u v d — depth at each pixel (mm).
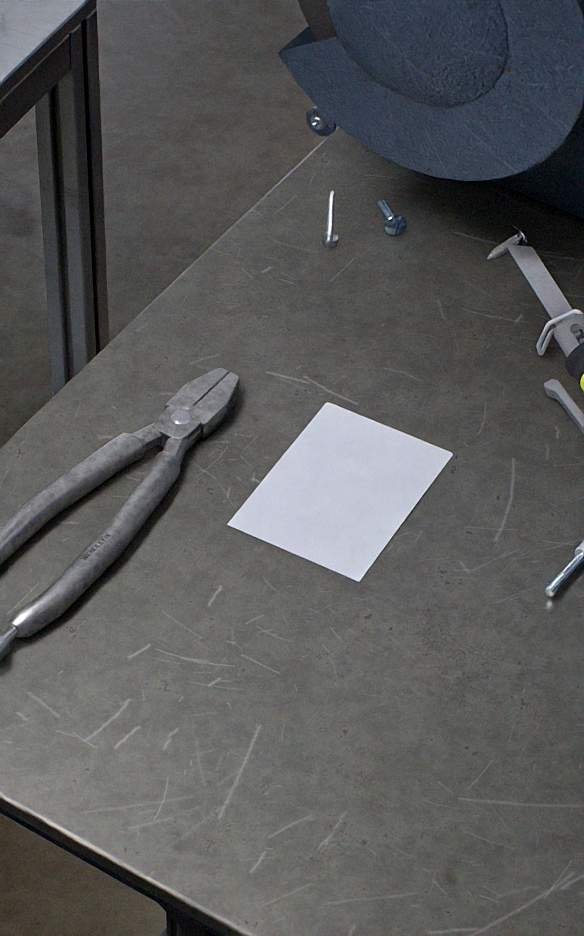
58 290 1936
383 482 1274
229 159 2831
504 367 1339
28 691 1173
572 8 1172
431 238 1416
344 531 1249
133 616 1208
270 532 1248
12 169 2813
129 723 1161
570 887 1098
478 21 1208
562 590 1224
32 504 1237
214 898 1091
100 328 1985
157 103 2908
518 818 1125
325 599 1217
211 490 1269
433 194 1446
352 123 1324
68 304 1954
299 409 1313
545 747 1154
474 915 1087
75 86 1754
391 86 1283
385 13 1238
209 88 2931
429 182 1454
